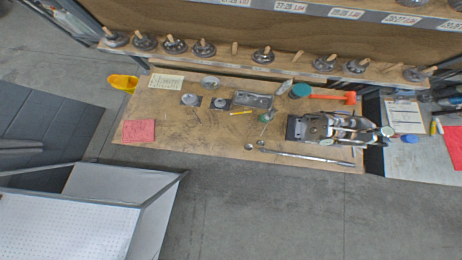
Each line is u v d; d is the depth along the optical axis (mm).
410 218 1395
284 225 1353
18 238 573
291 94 684
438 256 1319
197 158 1493
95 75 1713
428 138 685
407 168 646
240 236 1322
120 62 1768
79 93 1649
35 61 1743
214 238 1313
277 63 460
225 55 463
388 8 238
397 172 640
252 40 450
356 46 421
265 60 441
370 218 1386
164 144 648
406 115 708
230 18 379
